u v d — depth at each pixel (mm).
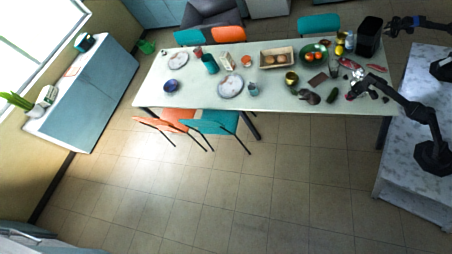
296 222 1965
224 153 2547
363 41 1758
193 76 2367
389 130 2046
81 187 2864
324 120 2422
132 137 3094
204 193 2352
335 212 1924
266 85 2014
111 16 3857
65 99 2825
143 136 3046
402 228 1739
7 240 1713
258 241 1968
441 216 1606
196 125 2044
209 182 2404
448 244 1616
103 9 3726
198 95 2189
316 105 1756
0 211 2483
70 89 2884
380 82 1327
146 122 2241
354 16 3166
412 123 1583
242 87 2083
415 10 2909
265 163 2343
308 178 2139
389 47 2706
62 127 2780
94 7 3583
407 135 1549
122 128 3250
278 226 1988
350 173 2059
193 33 2733
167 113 2554
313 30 2314
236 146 2553
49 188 2915
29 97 2764
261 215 2077
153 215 2378
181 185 2479
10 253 1641
